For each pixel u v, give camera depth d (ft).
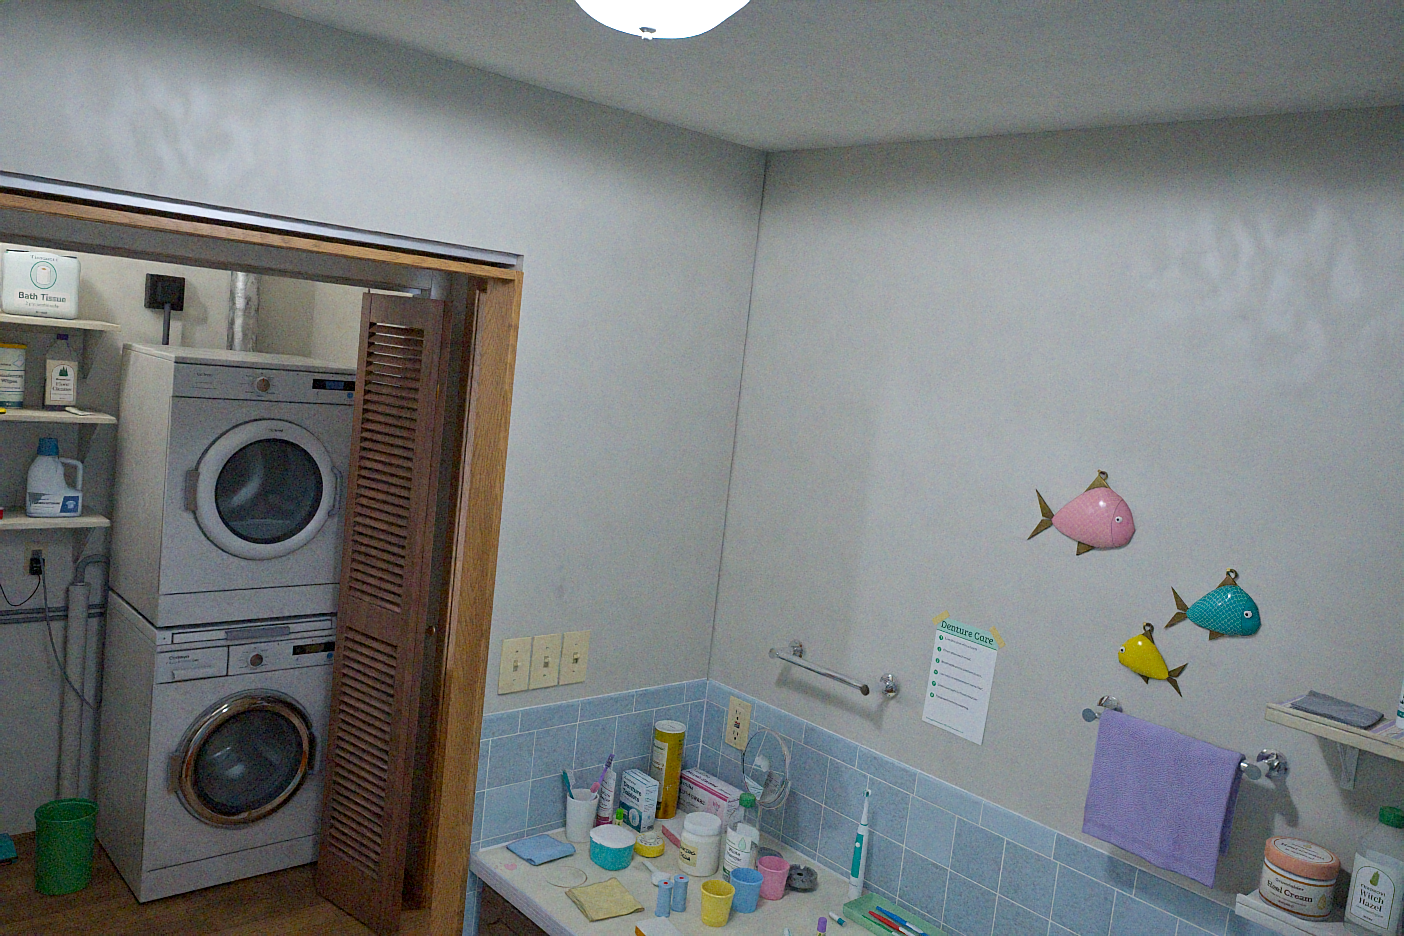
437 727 11.786
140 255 9.836
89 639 12.803
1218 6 4.209
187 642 11.308
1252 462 5.715
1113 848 6.245
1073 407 6.461
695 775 8.504
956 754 7.026
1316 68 4.831
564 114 7.090
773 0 4.729
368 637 11.456
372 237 6.439
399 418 11.096
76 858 11.481
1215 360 5.861
